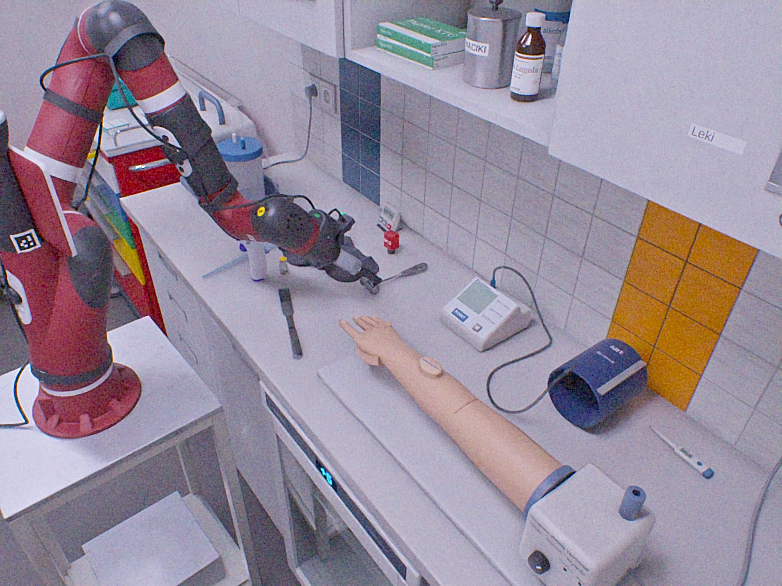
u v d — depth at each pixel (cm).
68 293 108.1
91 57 104.3
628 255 116.0
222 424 130.0
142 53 105.6
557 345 133.9
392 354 112.3
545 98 93.6
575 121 75.9
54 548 162.8
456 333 135.9
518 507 91.9
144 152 202.0
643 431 115.0
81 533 194.5
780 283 95.0
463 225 152.9
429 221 163.9
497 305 133.0
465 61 97.1
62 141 117.3
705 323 108.0
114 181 202.6
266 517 199.9
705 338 109.1
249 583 168.8
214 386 185.5
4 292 280.3
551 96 94.4
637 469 108.1
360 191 187.6
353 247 163.6
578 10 70.1
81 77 117.3
